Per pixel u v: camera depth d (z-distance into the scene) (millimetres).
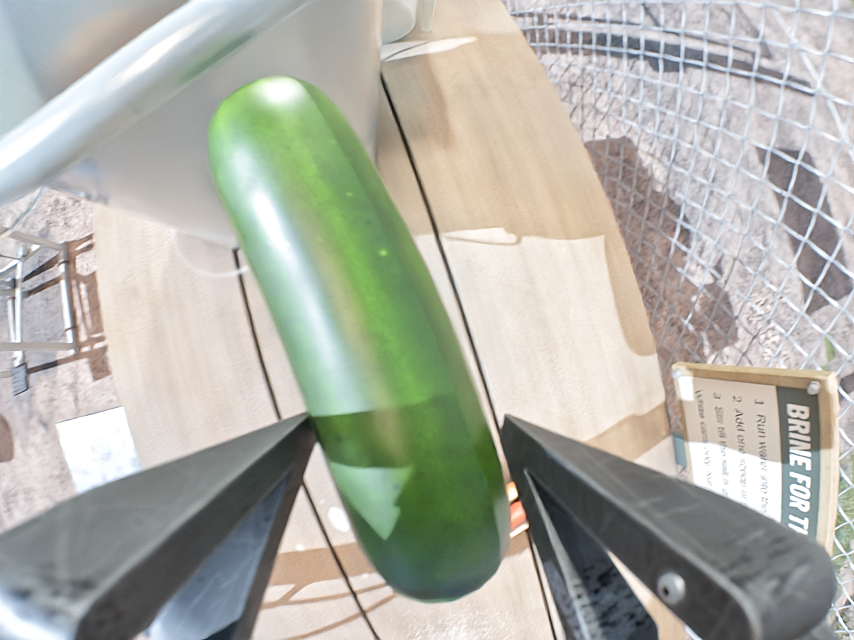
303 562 303
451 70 339
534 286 329
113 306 306
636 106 1111
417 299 75
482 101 338
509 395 322
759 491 197
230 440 62
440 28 342
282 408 311
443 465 70
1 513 871
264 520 62
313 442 89
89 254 976
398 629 303
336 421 72
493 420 322
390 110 333
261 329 314
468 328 333
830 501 129
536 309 328
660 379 331
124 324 306
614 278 334
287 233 67
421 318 74
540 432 77
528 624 309
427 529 68
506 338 325
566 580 55
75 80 145
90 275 973
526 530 334
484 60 342
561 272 331
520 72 343
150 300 310
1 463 892
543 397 324
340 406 71
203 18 53
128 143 85
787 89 1207
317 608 300
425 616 305
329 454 75
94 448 387
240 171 64
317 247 67
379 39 157
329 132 68
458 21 344
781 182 1146
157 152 98
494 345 324
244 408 309
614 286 333
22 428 915
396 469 69
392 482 69
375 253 71
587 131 1089
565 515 67
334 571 304
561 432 323
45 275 960
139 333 307
